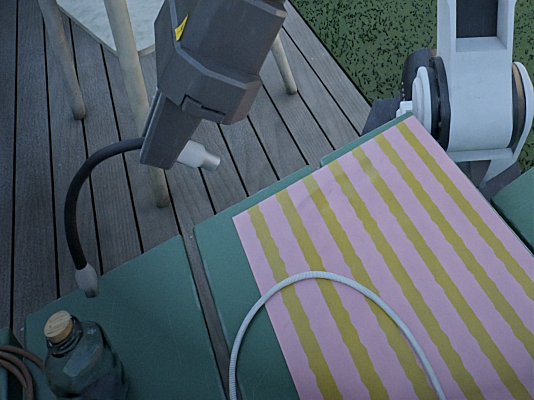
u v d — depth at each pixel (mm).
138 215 1328
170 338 410
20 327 1103
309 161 1477
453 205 513
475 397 378
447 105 747
